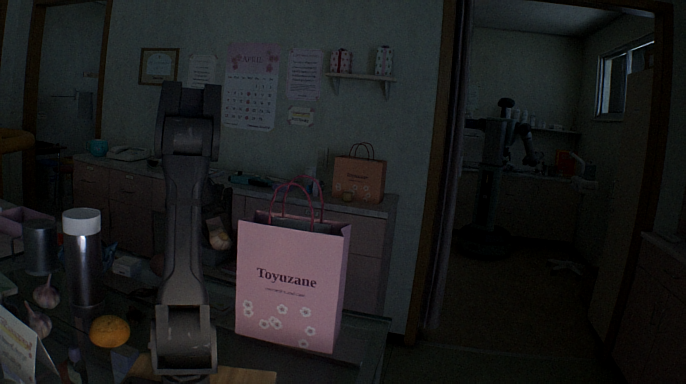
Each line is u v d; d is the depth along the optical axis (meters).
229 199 0.878
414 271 2.174
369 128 2.209
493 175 3.749
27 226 0.729
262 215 0.739
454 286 3.083
